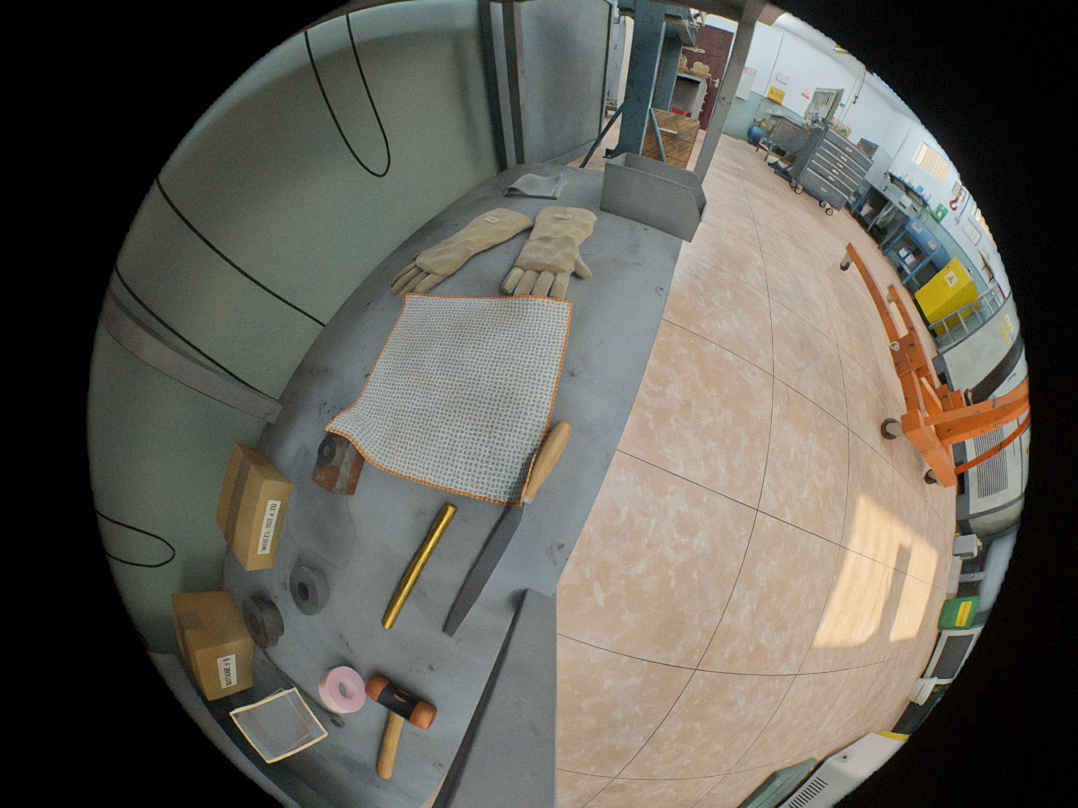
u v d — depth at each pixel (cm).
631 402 32.1
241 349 26.6
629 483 48.3
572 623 39.5
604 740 29.0
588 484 28.8
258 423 35.3
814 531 43.0
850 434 51.3
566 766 25.9
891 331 50.3
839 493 45.7
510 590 24.9
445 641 22.3
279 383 38.6
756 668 32.8
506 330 35.3
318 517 26.4
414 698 18.1
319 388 33.0
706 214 85.6
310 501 27.0
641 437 51.2
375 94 18.0
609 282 39.1
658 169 41.0
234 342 24.5
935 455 30.3
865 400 55.5
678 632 38.1
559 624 39.5
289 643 18.5
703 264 70.8
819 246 92.2
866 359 62.2
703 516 45.8
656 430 51.7
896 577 33.0
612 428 31.0
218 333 20.3
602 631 38.9
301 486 27.6
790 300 68.4
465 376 32.9
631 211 44.9
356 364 34.3
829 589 37.2
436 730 17.0
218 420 24.7
